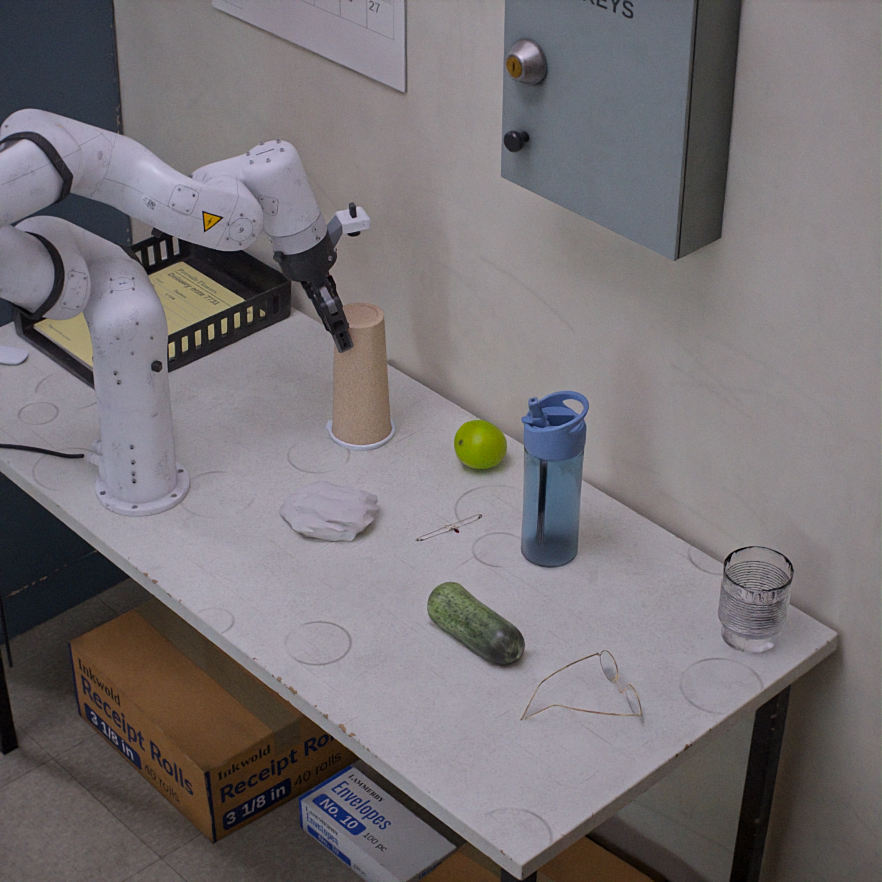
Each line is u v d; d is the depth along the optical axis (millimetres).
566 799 2096
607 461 2547
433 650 2297
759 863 2556
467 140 2496
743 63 2093
